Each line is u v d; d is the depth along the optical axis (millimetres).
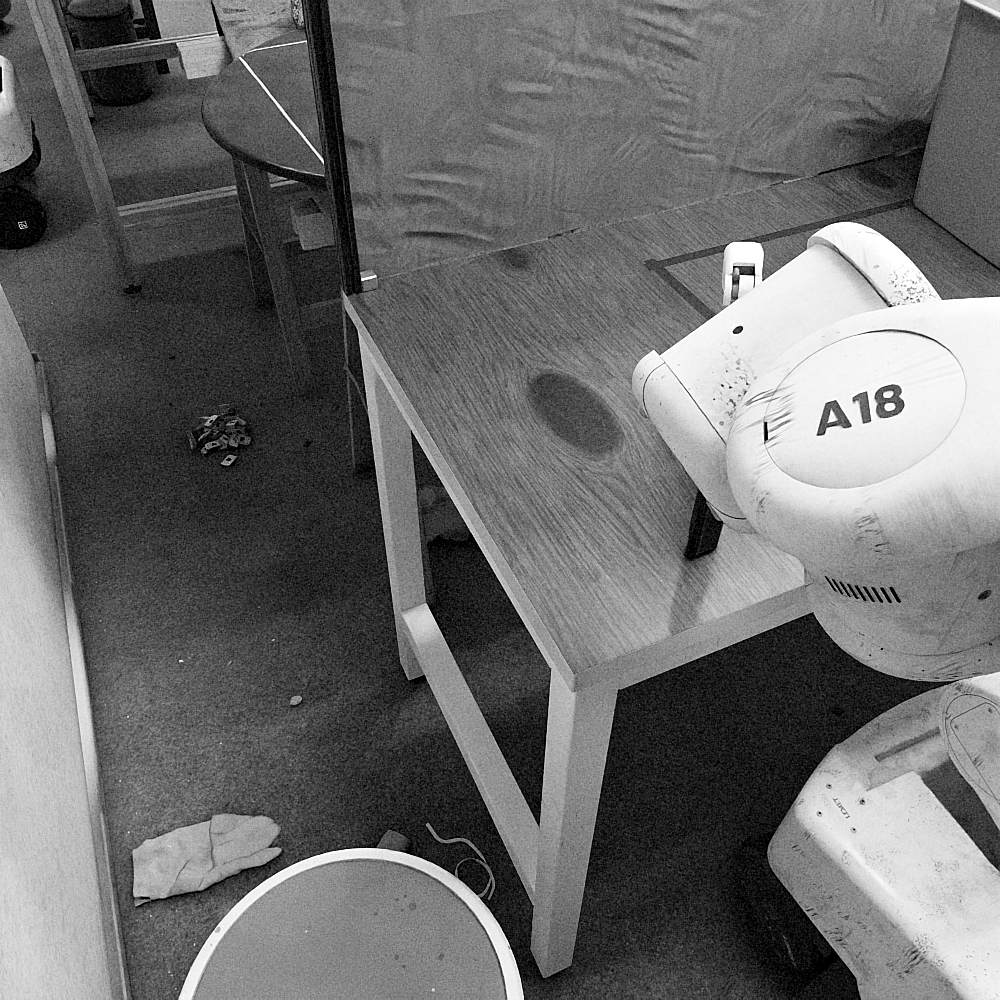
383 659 1698
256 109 1462
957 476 229
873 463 243
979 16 1058
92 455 2076
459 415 956
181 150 3119
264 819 1474
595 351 1032
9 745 1148
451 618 1763
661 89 1127
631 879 1419
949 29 1258
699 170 1235
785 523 252
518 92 1050
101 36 3189
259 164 1342
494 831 1471
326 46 908
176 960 1336
